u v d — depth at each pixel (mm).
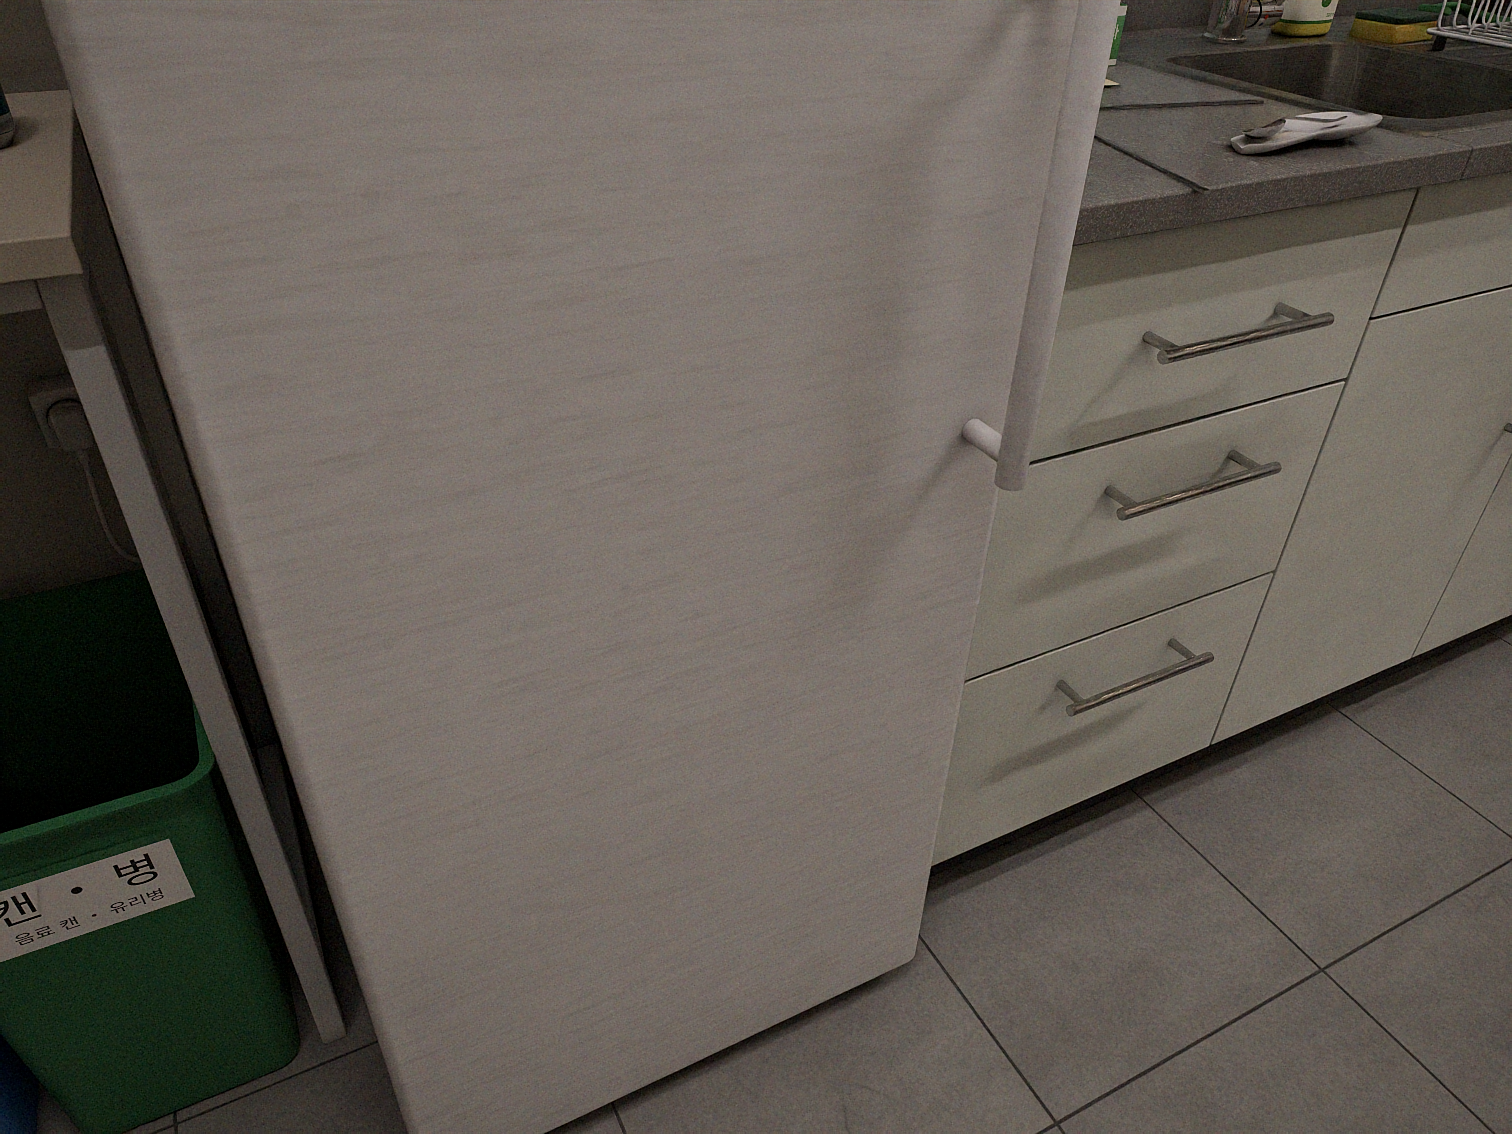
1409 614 1448
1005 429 735
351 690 656
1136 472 996
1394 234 988
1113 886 1340
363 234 520
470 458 610
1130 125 971
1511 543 1482
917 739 968
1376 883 1354
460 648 677
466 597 659
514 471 628
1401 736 1575
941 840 1186
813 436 721
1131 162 865
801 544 769
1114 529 1028
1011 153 674
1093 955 1257
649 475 675
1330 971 1248
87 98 443
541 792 779
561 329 594
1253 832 1417
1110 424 942
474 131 518
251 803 934
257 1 451
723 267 621
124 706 1154
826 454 735
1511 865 1383
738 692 822
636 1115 1090
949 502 819
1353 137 955
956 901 1315
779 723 864
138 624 1116
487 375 588
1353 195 897
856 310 682
